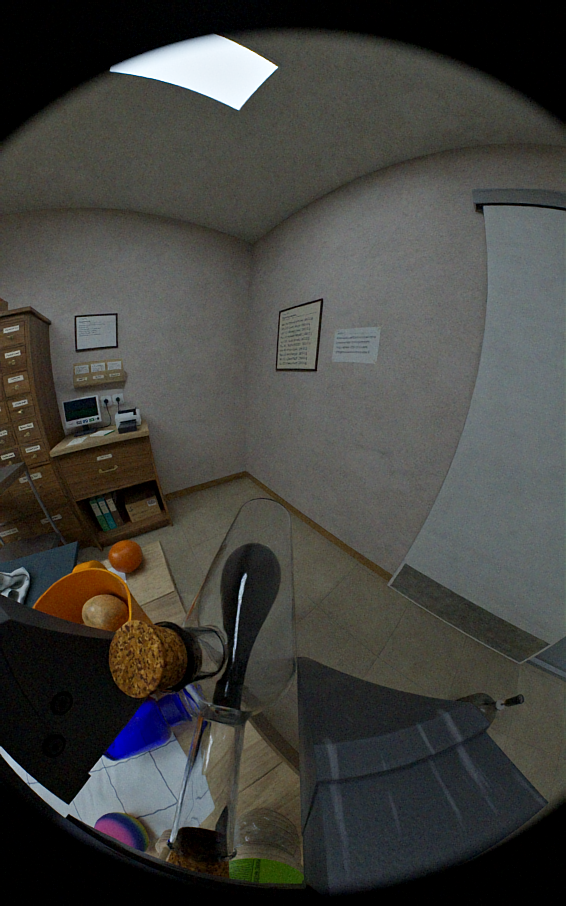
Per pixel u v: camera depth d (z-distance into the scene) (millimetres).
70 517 862
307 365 1223
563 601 293
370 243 652
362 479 1132
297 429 1460
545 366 330
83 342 807
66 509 833
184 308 1211
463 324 536
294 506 1731
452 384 653
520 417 449
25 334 381
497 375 478
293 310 1172
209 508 1713
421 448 830
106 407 1102
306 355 1205
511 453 500
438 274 518
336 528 1393
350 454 1157
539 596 394
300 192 641
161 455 1560
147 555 301
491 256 310
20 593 109
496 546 575
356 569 1221
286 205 771
